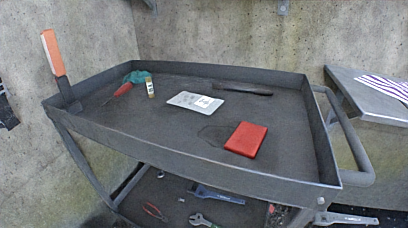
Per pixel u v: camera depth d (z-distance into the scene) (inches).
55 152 21.19
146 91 23.43
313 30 21.44
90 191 27.87
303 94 20.35
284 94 21.10
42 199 18.93
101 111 19.05
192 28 28.36
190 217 30.54
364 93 14.05
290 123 15.69
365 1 16.44
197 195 34.62
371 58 19.49
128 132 15.42
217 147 13.44
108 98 22.11
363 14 17.36
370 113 10.98
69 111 17.90
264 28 24.12
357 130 25.34
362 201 31.83
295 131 14.60
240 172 8.80
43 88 18.60
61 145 22.12
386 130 22.84
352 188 31.32
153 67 30.12
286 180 7.89
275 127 15.29
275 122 15.97
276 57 25.60
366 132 24.72
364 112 11.17
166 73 29.74
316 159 11.52
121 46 30.75
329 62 22.59
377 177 27.45
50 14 17.18
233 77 25.41
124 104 20.35
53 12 17.48
